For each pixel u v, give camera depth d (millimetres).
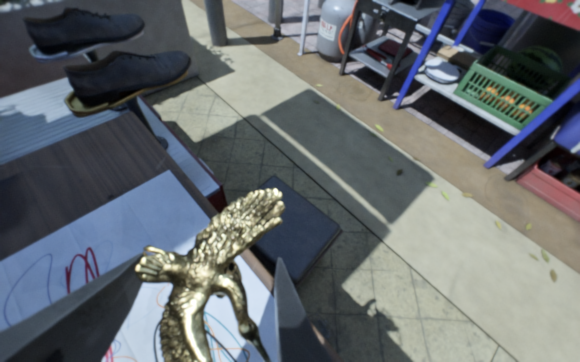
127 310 99
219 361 199
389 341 881
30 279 221
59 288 219
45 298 214
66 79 999
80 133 317
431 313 943
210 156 1271
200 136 1340
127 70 615
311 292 950
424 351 873
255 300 226
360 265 1022
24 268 225
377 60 1618
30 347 67
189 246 248
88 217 256
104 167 292
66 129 855
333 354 209
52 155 296
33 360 68
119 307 95
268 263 724
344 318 910
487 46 1908
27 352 66
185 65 709
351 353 852
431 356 866
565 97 1010
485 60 1374
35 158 291
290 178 1235
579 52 1379
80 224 251
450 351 879
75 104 615
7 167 282
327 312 917
